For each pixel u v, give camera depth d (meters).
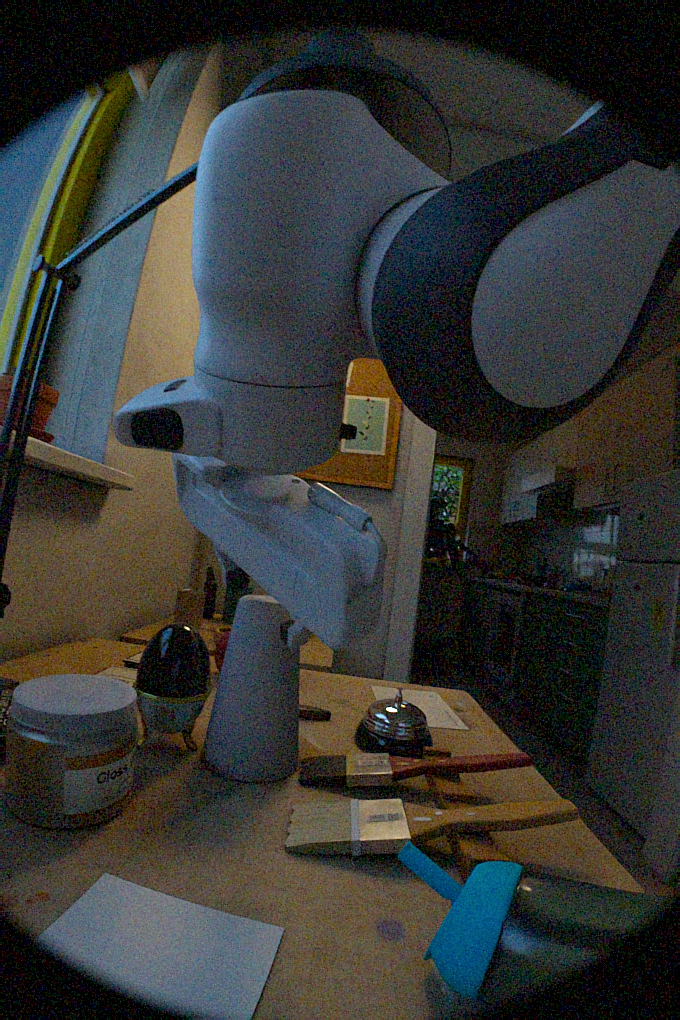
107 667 0.536
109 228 0.385
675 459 1.992
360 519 0.231
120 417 0.238
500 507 4.600
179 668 0.371
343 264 0.199
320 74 0.294
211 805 0.309
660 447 2.098
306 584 0.264
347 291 0.210
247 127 0.161
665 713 1.469
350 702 0.585
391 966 0.185
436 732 0.513
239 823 0.292
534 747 2.392
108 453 0.760
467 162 1.333
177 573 1.165
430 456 1.271
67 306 0.767
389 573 1.271
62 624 0.680
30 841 0.230
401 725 0.437
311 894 0.232
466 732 0.522
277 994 0.161
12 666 0.518
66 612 0.688
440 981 0.175
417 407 0.168
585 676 2.105
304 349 0.213
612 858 0.280
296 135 0.162
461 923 0.161
